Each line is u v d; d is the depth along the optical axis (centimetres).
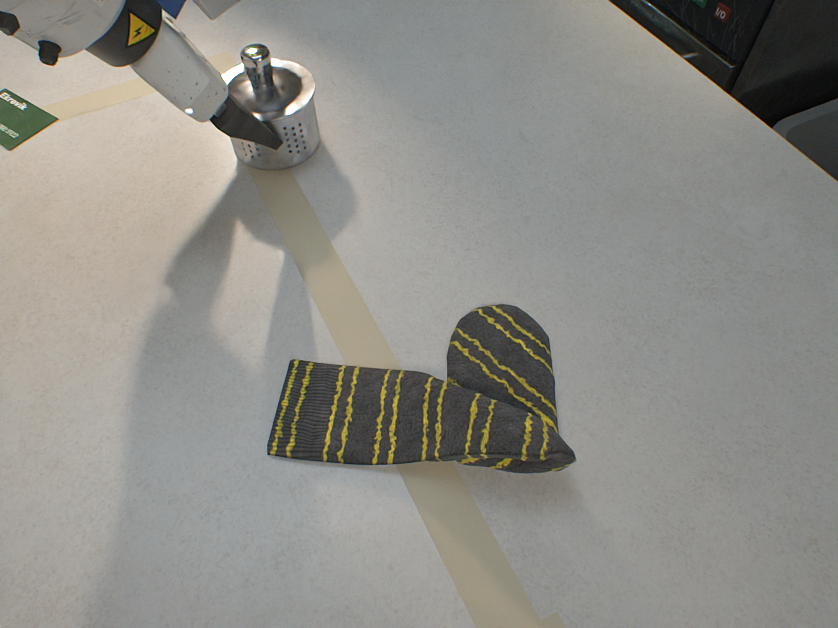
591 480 37.8
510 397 40.1
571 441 39.3
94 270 47.5
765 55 88.9
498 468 36.7
